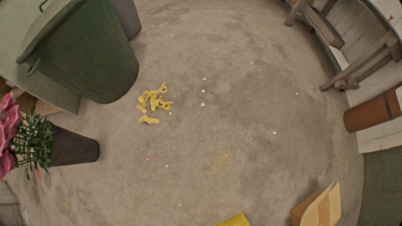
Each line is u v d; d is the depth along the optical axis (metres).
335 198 0.365
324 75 0.747
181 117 0.629
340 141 0.578
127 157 0.563
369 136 0.435
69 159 0.339
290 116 0.635
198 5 0.959
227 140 0.596
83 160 0.432
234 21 0.879
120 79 0.557
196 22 0.862
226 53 0.758
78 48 0.272
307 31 0.931
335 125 0.616
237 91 0.675
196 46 0.774
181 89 0.675
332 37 0.527
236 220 0.444
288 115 0.636
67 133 0.358
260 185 0.527
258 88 0.684
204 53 0.755
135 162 0.557
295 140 0.592
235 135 0.604
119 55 0.476
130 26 0.712
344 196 0.439
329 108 0.655
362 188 0.417
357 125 0.482
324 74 0.751
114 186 0.512
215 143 0.592
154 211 0.485
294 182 0.521
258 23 0.889
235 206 0.498
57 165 0.281
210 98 0.661
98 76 0.429
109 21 0.338
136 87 0.680
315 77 0.733
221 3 0.983
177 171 0.551
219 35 0.813
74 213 0.417
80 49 0.281
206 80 0.693
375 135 0.369
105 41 0.362
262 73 0.717
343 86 0.518
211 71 0.712
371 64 0.355
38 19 0.108
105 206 0.470
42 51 0.164
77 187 0.483
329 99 0.678
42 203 0.367
